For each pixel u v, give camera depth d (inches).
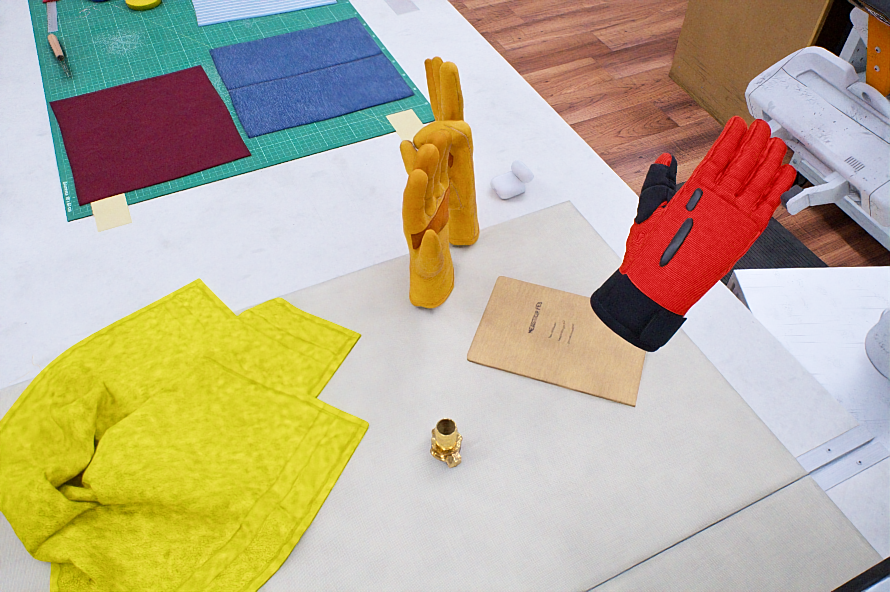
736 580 27.36
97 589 26.69
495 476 30.10
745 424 31.91
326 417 31.68
